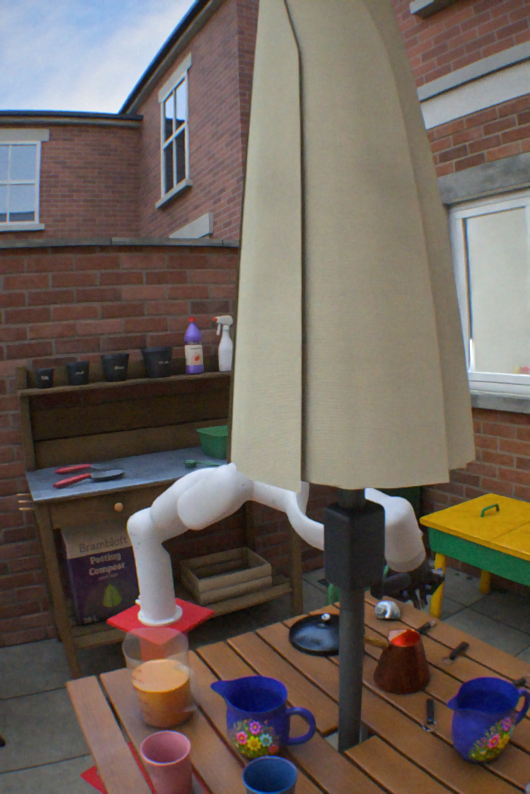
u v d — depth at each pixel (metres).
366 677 0.922
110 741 0.746
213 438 2.274
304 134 0.546
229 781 0.665
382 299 0.534
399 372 0.541
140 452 2.439
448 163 2.624
